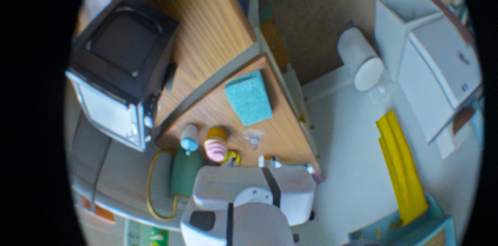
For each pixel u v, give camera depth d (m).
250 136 0.383
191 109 0.291
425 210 0.472
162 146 0.377
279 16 0.889
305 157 0.549
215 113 0.307
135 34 0.104
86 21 0.075
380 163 0.814
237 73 0.250
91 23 0.051
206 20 0.162
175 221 0.349
